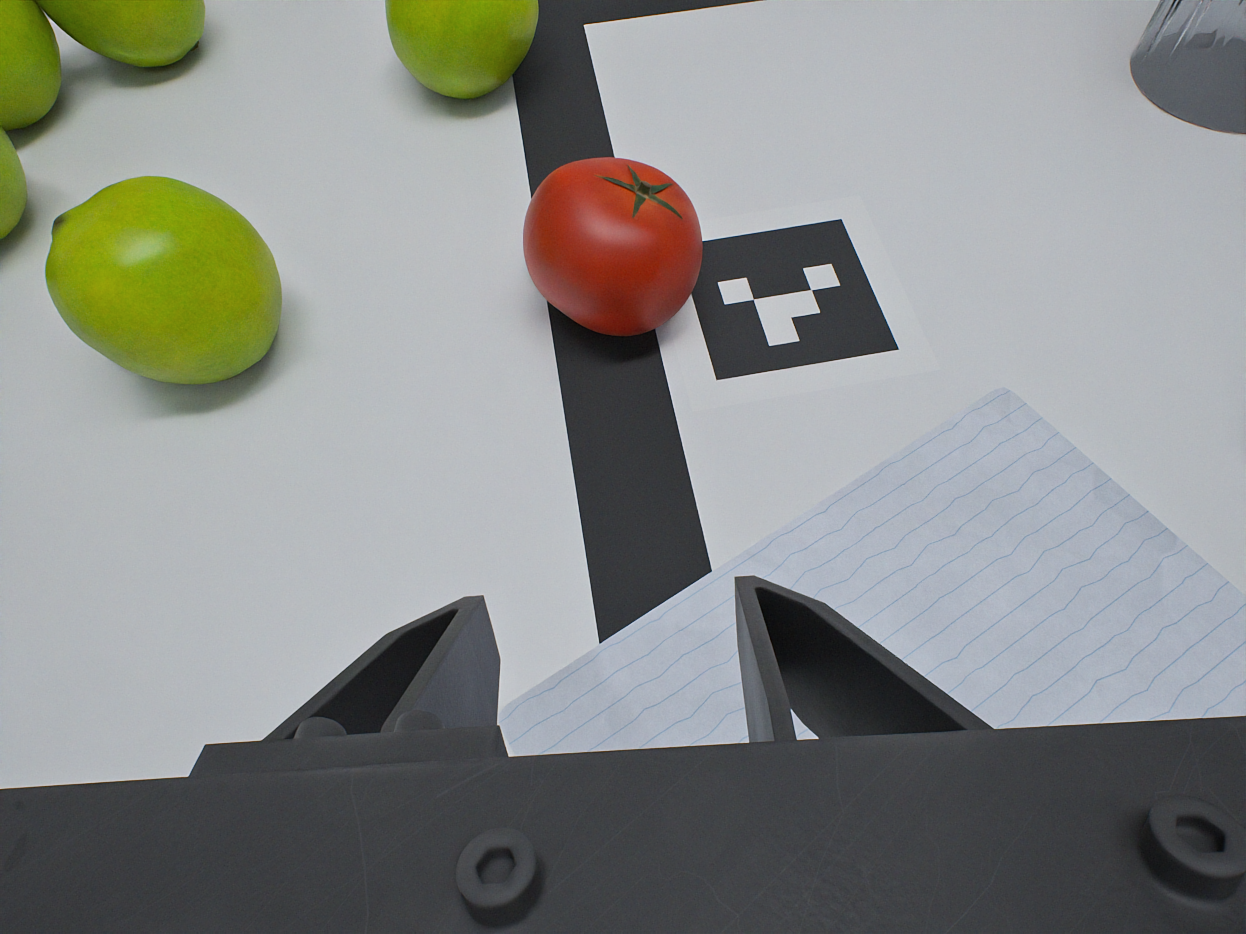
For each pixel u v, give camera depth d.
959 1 0.410
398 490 0.282
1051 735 0.052
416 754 0.060
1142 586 0.254
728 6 0.416
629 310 0.278
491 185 0.357
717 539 0.268
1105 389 0.291
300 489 0.284
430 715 0.064
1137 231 0.328
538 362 0.308
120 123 0.388
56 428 0.301
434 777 0.054
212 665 0.254
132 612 0.264
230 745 0.063
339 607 0.262
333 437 0.294
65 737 0.245
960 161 0.353
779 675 0.089
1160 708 0.235
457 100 0.387
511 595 0.261
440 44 0.342
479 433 0.293
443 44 0.342
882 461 0.280
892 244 0.330
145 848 0.052
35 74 0.362
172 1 0.374
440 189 0.357
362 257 0.338
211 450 0.294
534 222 0.277
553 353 0.309
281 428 0.297
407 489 0.282
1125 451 0.279
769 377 0.300
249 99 0.393
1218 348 0.298
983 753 0.051
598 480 0.281
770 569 0.261
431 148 0.371
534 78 0.392
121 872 0.051
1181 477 0.273
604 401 0.297
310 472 0.287
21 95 0.361
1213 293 0.311
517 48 0.355
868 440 0.285
